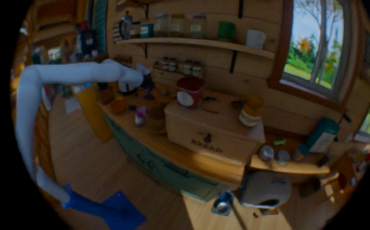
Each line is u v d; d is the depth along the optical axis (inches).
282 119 22.93
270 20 16.40
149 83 22.25
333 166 13.89
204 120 13.76
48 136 22.40
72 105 61.04
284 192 17.96
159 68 31.74
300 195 19.66
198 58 26.73
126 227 11.18
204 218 21.64
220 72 25.83
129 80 15.87
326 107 15.37
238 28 20.09
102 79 10.76
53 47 64.94
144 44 32.16
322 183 17.48
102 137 43.43
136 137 17.94
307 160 14.55
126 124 20.02
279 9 14.36
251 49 14.14
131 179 31.99
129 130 18.75
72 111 55.07
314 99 16.08
